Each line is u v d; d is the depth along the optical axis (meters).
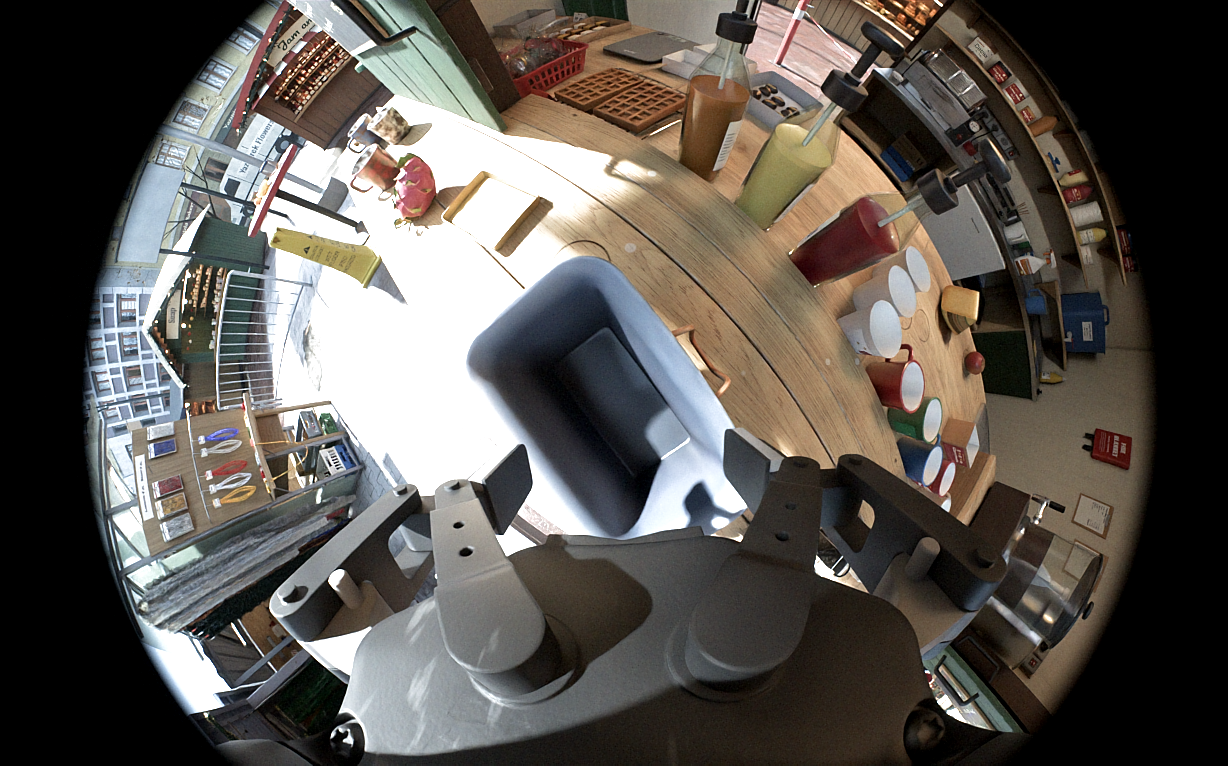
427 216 0.287
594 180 0.269
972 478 0.222
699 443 0.256
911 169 0.445
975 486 0.205
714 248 0.272
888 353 0.235
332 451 1.304
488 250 0.291
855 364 0.272
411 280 0.302
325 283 1.328
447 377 1.315
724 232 0.268
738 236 0.267
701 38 0.475
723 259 0.273
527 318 0.172
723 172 0.296
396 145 0.265
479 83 0.142
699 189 0.261
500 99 0.223
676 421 0.295
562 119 0.253
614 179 0.267
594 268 0.155
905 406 0.249
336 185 1.006
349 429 1.455
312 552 0.906
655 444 0.300
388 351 1.334
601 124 0.252
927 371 0.299
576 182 0.271
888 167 0.521
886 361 0.288
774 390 0.287
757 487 0.075
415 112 0.248
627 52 0.234
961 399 0.290
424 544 0.057
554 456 0.191
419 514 0.056
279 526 0.575
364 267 1.175
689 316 0.285
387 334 1.319
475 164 0.271
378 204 0.287
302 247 0.611
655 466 0.297
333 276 1.312
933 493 0.278
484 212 0.279
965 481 0.239
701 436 0.200
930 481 0.240
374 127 0.179
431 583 1.579
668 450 0.300
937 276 0.264
